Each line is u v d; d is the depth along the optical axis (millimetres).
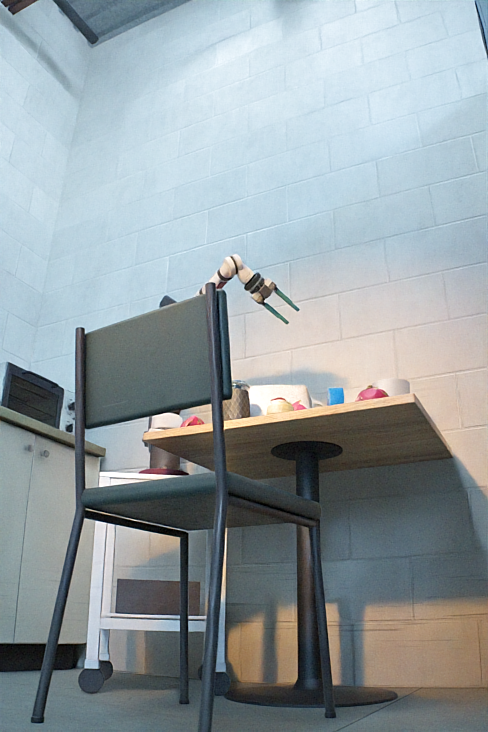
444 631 1811
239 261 1904
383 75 2692
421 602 1873
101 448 2549
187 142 3123
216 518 1082
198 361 1216
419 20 2716
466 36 2560
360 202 2502
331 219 2538
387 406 1508
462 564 1858
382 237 2397
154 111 3353
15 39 3265
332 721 1207
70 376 2908
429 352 2149
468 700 1447
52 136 3470
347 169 2592
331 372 2296
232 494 1136
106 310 2950
